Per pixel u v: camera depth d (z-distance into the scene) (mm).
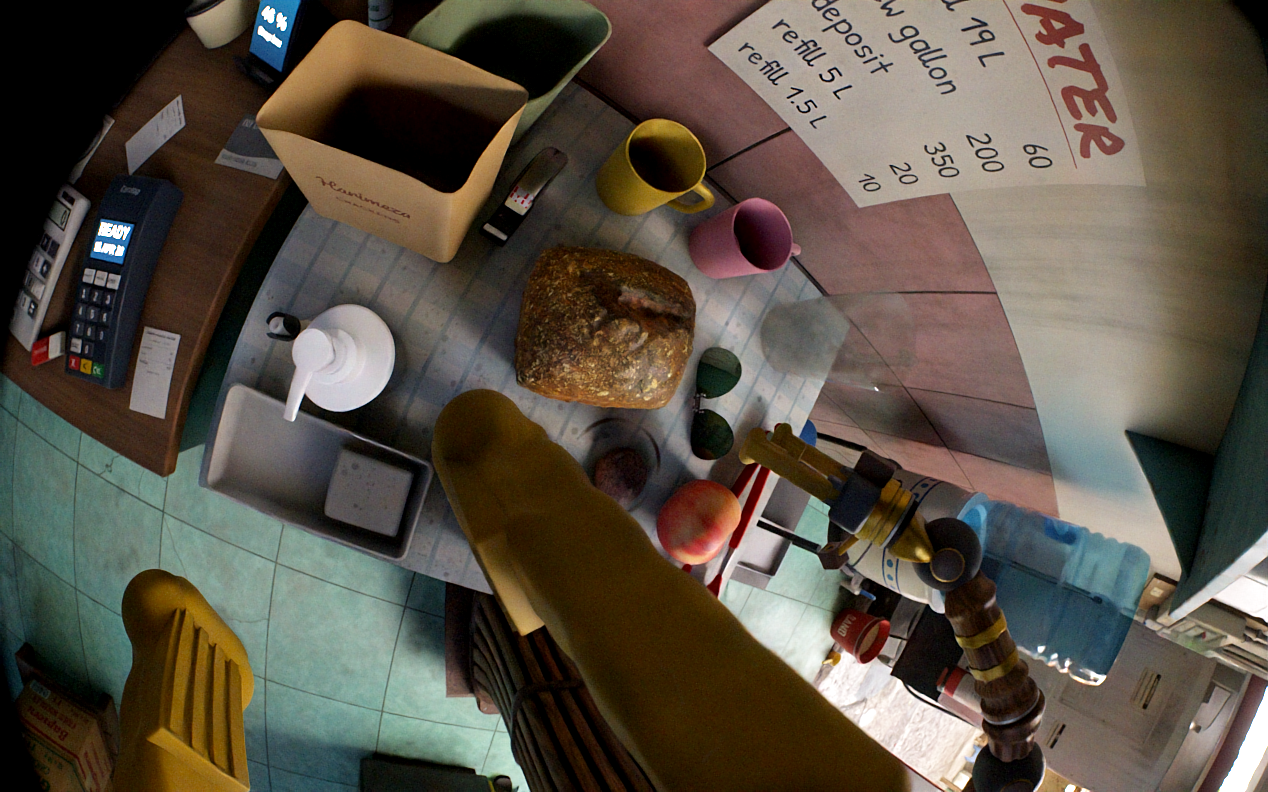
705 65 242
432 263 286
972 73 153
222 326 203
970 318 436
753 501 548
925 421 808
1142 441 388
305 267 218
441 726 1136
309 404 258
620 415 437
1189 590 282
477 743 1227
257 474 238
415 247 260
